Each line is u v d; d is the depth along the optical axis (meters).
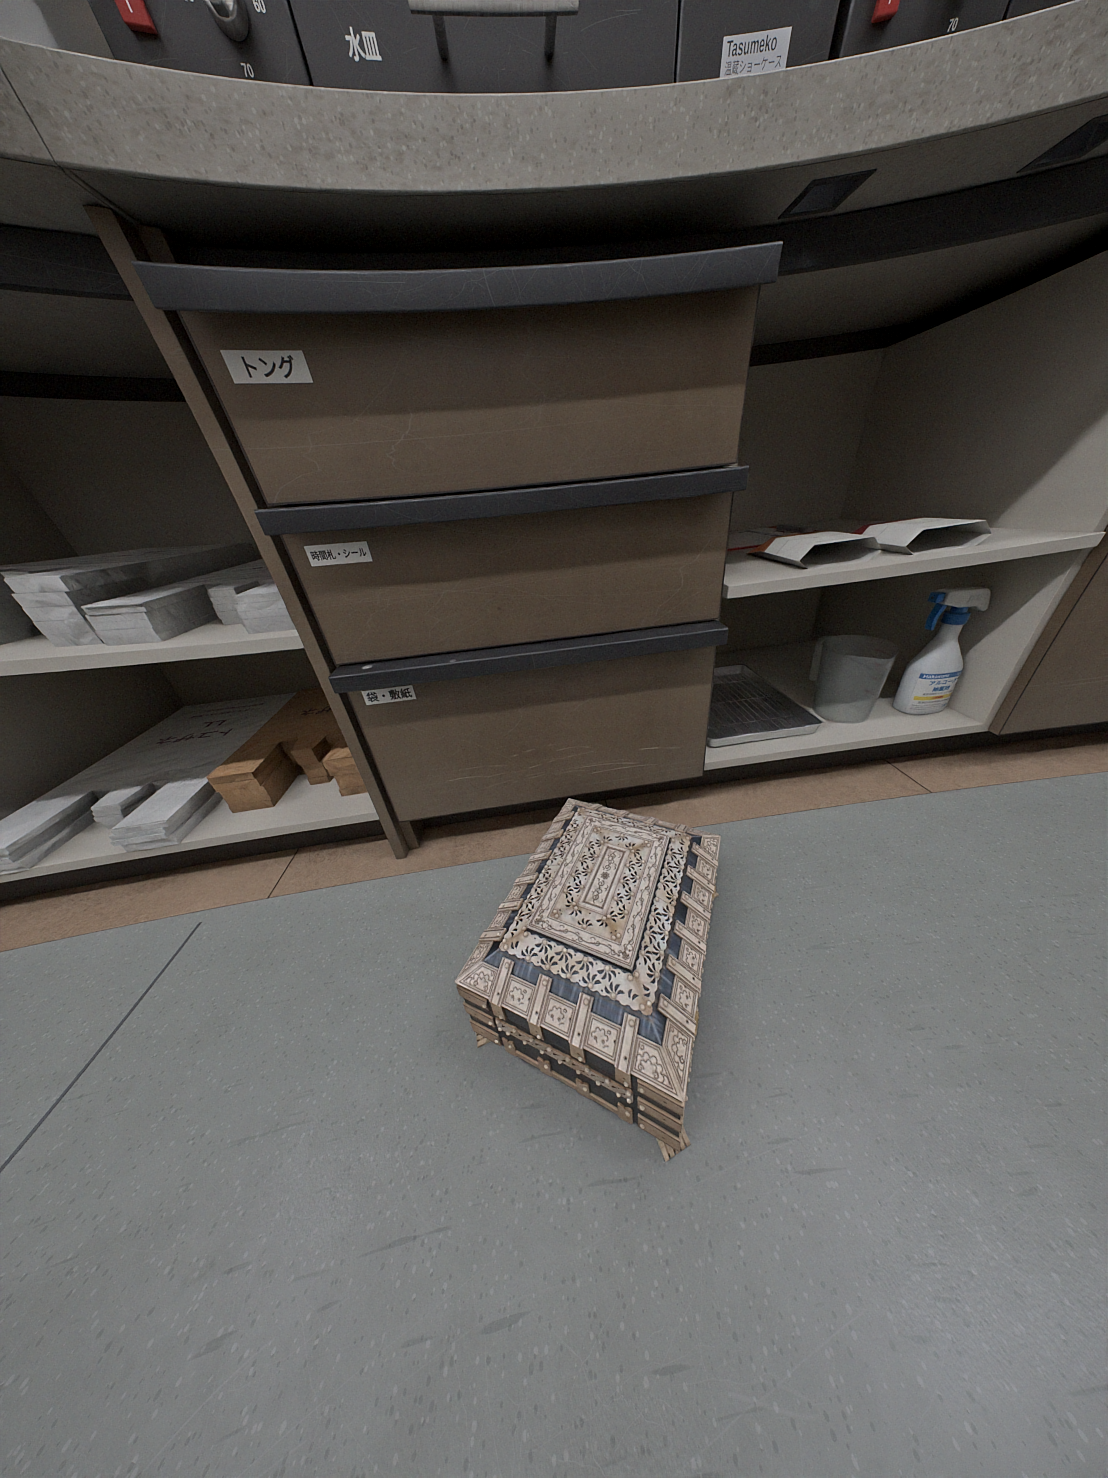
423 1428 0.316
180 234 0.390
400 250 0.414
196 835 0.690
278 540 0.483
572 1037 0.381
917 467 0.842
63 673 0.828
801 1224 0.365
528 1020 0.398
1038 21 0.359
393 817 0.699
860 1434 0.306
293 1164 0.421
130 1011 0.562
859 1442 0.304
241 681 1.050
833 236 0.451
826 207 0.430
